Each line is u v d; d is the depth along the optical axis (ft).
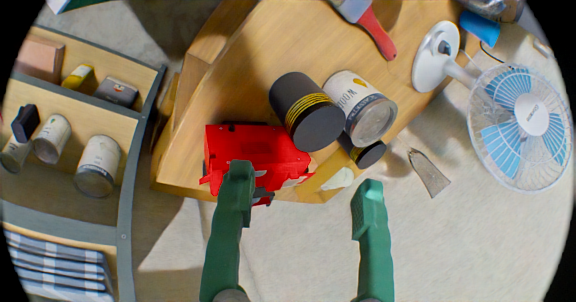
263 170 0.815
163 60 2.541
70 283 0.443
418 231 1.438
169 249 2.105
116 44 1.846
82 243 0.624
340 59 0.849
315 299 1.953
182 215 2.630
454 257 1.118
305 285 2.103
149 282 1.593
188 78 1.883
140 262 1.673
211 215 3.062
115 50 1.908
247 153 0.795
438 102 1.500
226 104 0.826
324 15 0.632
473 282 0.898
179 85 1.648
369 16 0.629
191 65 2.187
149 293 1.496
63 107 0.924
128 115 1.485
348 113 0.807
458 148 1.307
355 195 0.438
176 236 2.319
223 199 0.357
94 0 0.477
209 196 2.914
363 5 0.572
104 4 1.221
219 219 0.318
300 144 0.741
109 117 1.345
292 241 2.414
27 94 0.510
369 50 0.850
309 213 2.344
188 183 1.135
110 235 0.807
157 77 2.255
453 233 1.192
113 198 1.867
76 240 0.589
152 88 2.024
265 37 0.643
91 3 0.475
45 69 0.921
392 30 0.771
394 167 1.753
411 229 1.491
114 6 1.358
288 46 0.710
